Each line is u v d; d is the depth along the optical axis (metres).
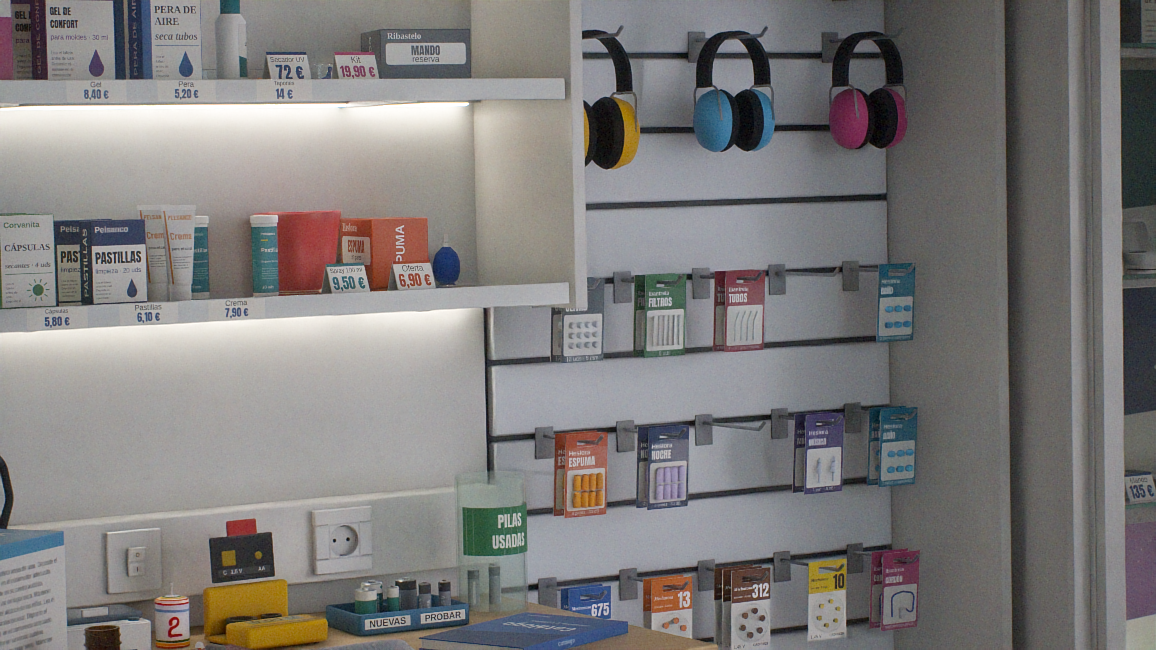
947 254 4.047
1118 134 3.864
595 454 3.777
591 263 3.887
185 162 3.570
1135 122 4.415
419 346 3.755
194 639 3.501
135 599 3.510
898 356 4.149
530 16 3.654
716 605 3.939
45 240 3.298
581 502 3.767
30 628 3.023
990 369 3.982
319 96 3.401
